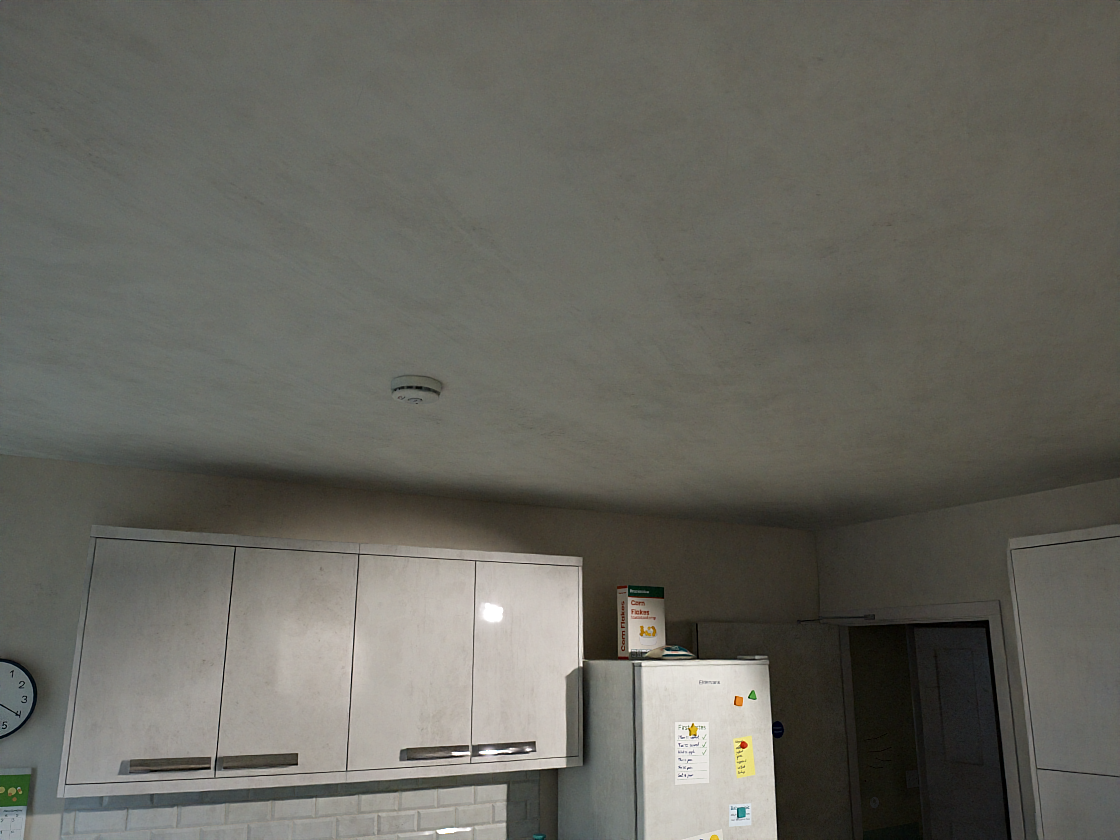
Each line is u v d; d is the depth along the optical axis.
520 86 0.926
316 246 1.295
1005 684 3.353
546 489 3.263
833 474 2.996
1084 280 1.409
